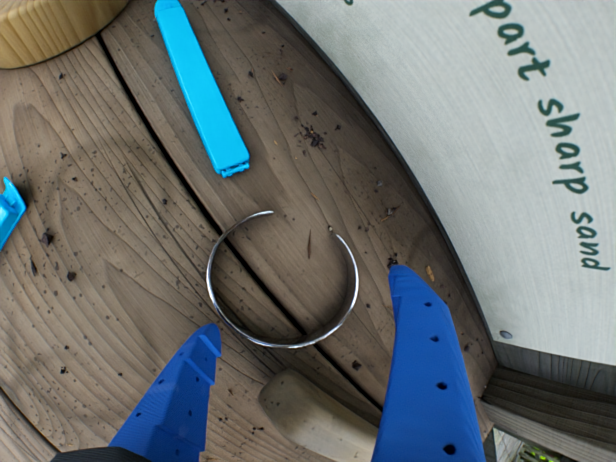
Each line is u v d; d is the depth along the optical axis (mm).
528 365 115
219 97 78
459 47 52
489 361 142
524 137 53
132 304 63
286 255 88
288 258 88
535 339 88
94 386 51
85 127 61
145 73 73
